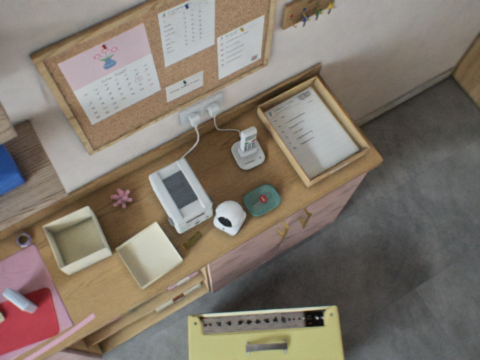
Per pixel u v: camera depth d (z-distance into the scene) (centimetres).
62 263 165.7
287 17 149.5
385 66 233.5
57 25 106.8
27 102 122.1
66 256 169.8
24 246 170.1
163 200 163.2
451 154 284.9
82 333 161.7
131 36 120.1
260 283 258.1
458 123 291.6
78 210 165.1
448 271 262.3
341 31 179.8
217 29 136.5
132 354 245.1
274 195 177.9
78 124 137.9
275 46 163.6
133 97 142.1
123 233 173.1
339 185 180.7
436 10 210.2
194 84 153.8
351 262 262.8
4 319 161.7
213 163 182.5
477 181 279.6
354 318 253.2
